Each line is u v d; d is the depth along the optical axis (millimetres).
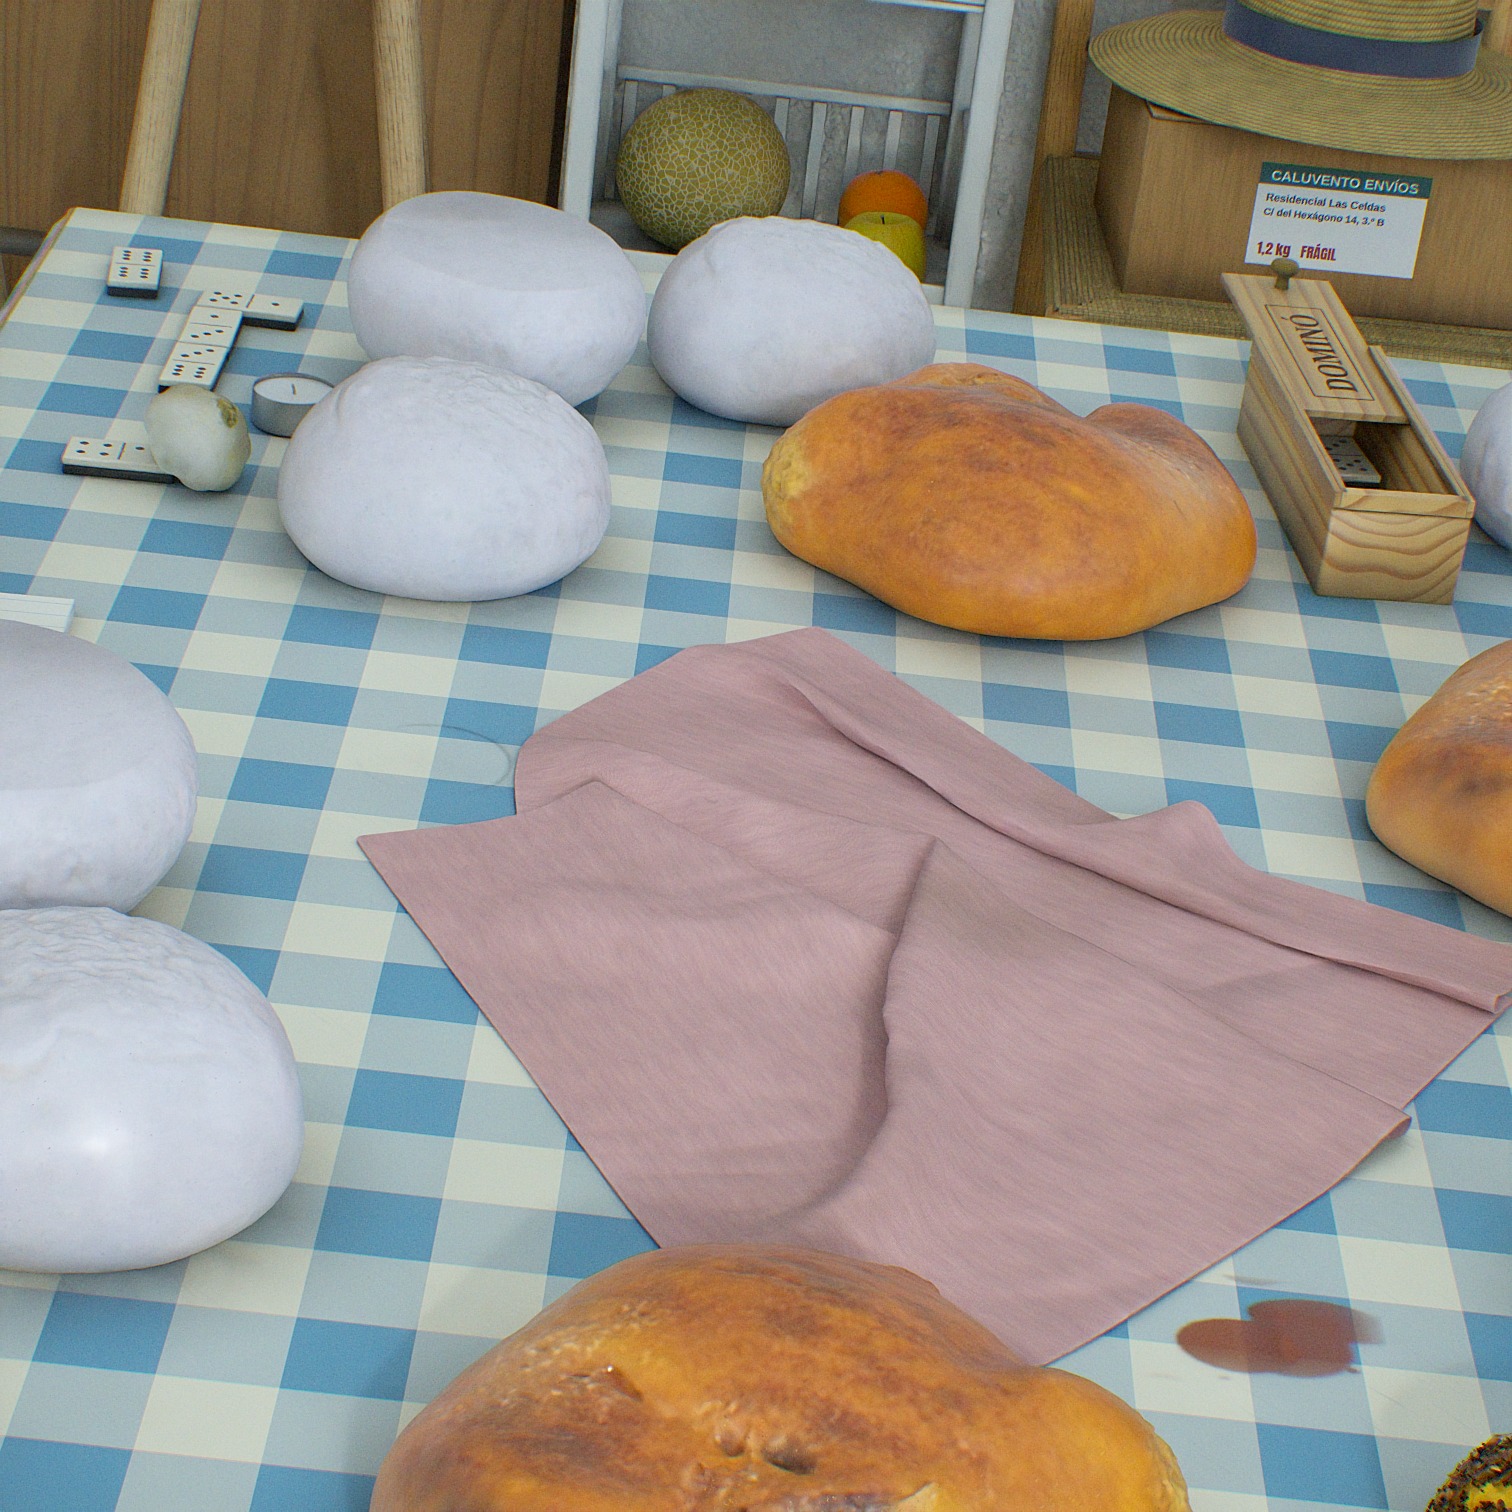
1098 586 1572
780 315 1753
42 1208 1089
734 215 3144
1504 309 2944
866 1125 1234
